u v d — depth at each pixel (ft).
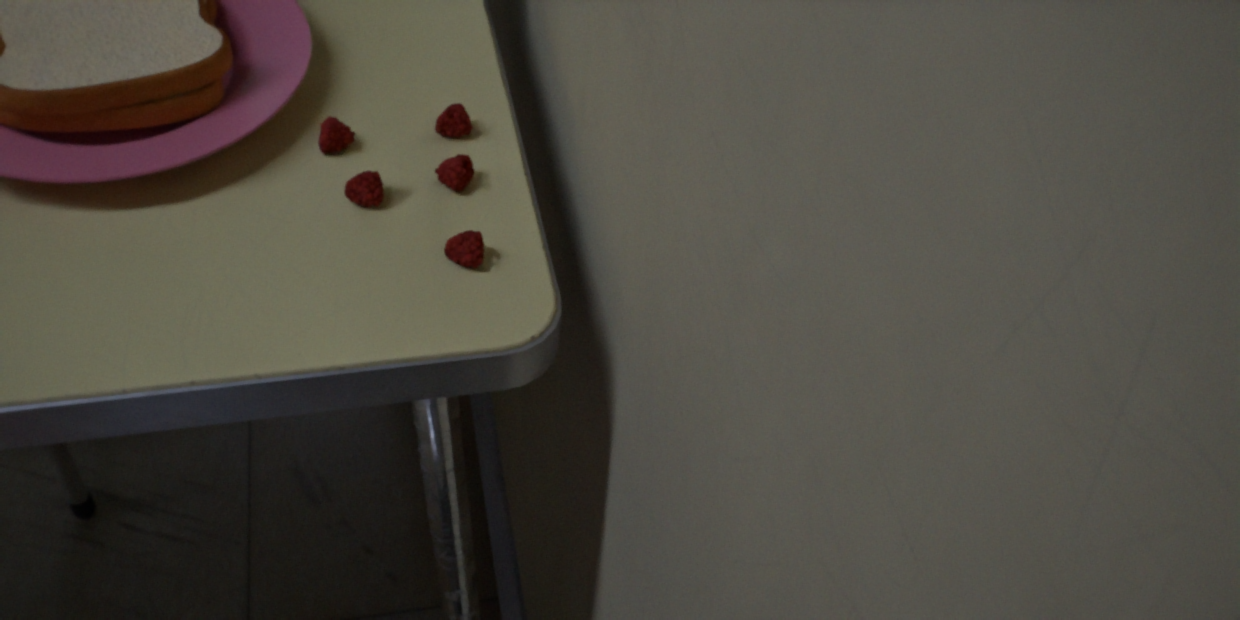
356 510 4.278
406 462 4.434
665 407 1.501
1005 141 0.636
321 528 4.216
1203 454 0.502
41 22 1.915
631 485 1.774
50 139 1.887
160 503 4.230
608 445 1.938
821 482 0.965
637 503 1.740
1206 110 0.481
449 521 2.270
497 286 1.784
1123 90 0.533
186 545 4.127
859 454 0.879
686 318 1.354
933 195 0.725
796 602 1.056
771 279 1.043
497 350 1.703
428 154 1.972
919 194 0.743
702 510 1.362
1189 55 0.488
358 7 2.236
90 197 1.838
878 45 0.783
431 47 2.171
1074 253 0.582
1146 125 0.519
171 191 1.862
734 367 1.181
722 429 1.246
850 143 0.843
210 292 1.728
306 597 4.032
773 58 0.986
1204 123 0.483
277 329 1.692
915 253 0.756
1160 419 0.528
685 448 1.416
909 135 0.750
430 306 1.746
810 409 0.975
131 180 1.871
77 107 1.827
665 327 1.461
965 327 0.700
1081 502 0.596
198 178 1.887
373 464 4.416
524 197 1.921
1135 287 0.537
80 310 1.685
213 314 1.701
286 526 4.210
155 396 1.609
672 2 1.288
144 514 4.195
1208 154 0.482
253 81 1.983
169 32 1.925
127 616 3.933
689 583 1.459
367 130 2.000
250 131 1.876
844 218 0.867
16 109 1.816
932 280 0.736
